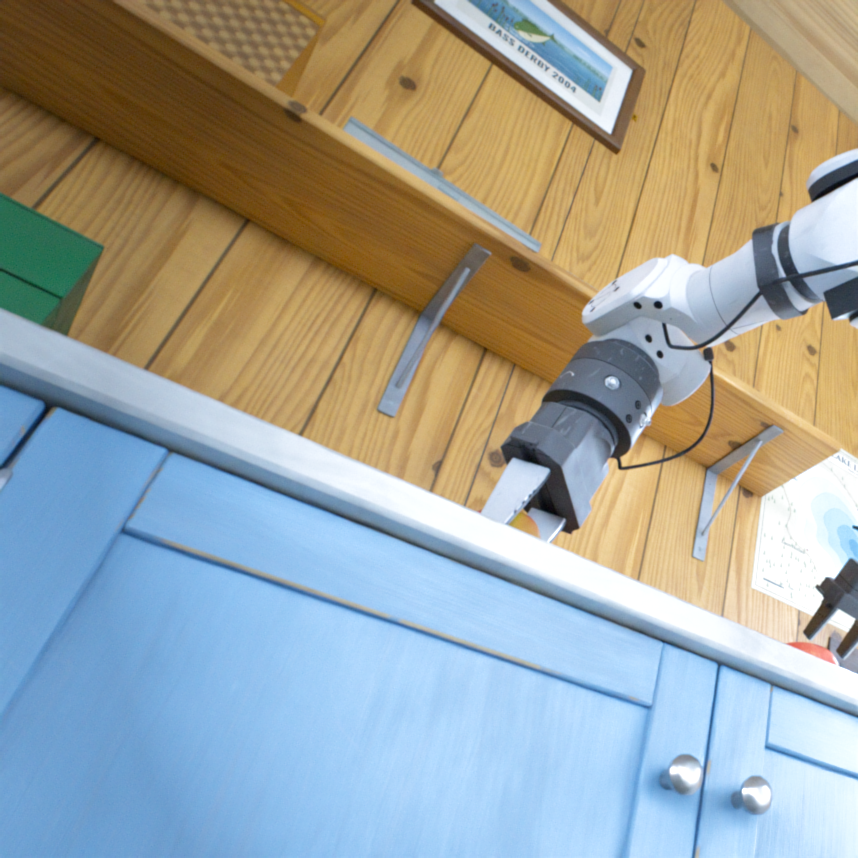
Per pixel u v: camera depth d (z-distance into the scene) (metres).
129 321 0.997
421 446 1.190
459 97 1.492
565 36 1.742
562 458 0.681
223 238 1.111
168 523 0.479
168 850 0.431
